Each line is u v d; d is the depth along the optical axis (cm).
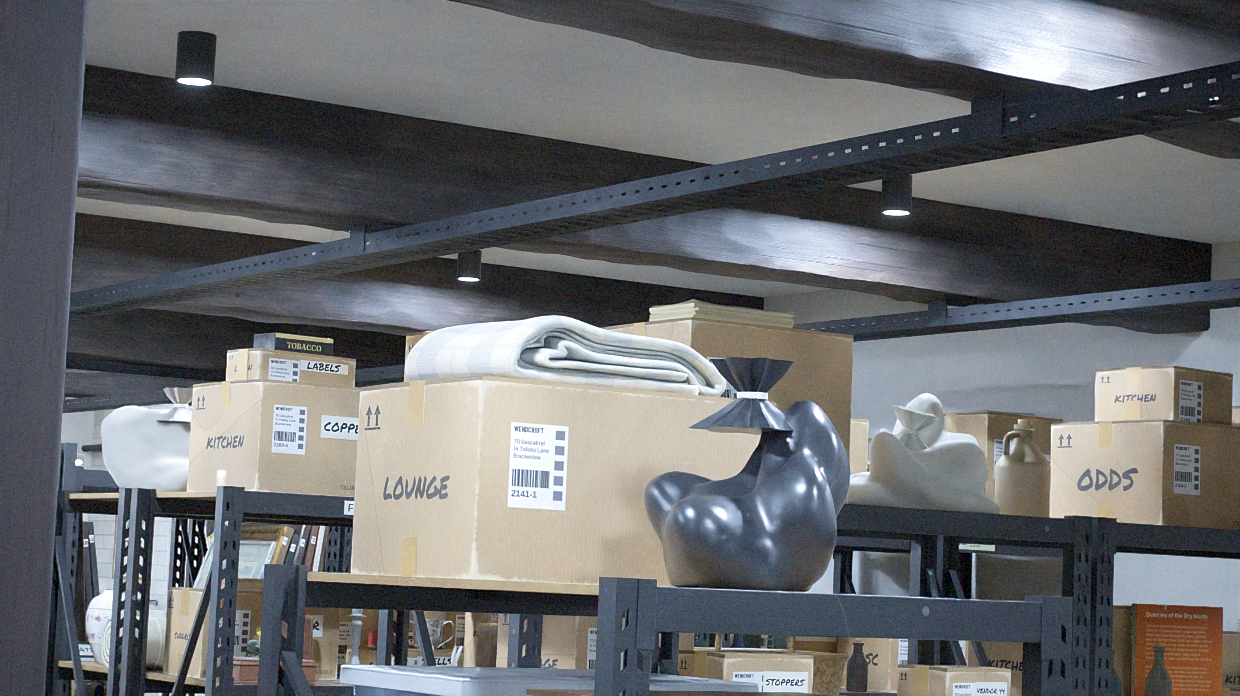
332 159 605.8
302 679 380.7
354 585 394.2
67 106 202.9
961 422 798.8
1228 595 760.1
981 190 695.1
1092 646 592.0
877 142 453.3
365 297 873.3
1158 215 726.5
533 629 503.1
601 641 307.0
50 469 200.3
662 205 518.8
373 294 875.1
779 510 335.2
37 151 201.2
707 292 956.9
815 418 347.1
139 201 593.8
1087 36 425.9
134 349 1073.2
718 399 384.1
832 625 324.2
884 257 703.6
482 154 629.8
